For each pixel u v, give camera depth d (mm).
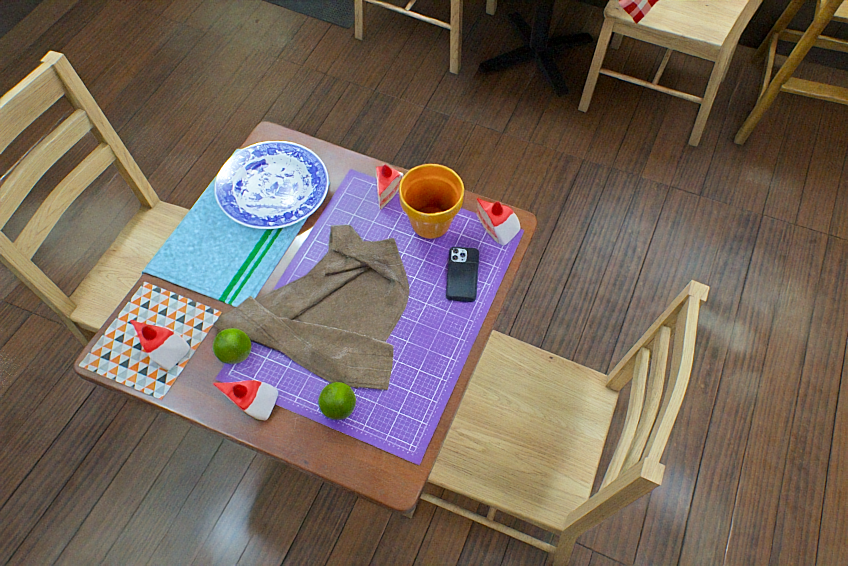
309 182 1727
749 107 2934
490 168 2752
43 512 2077
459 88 2963
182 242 1646
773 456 2203
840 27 2911
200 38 3070
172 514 2076
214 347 1450
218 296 1577
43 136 2774
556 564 1889
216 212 1692
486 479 1685
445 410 1458
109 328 1535
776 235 2617
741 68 3046
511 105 2921
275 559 2018
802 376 2338
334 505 2094
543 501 1663
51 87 1669
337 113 2878
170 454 2162
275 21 3138
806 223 2647
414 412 1452
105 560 2014
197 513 2078
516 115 2894
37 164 1695
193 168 2717
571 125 2872
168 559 2016
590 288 2487
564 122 2880
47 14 3106
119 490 2108
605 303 2458
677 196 2700
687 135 2855
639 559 2042
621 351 2367
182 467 2143
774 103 2947
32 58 2975
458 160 2769
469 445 1725
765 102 2670
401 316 1564
